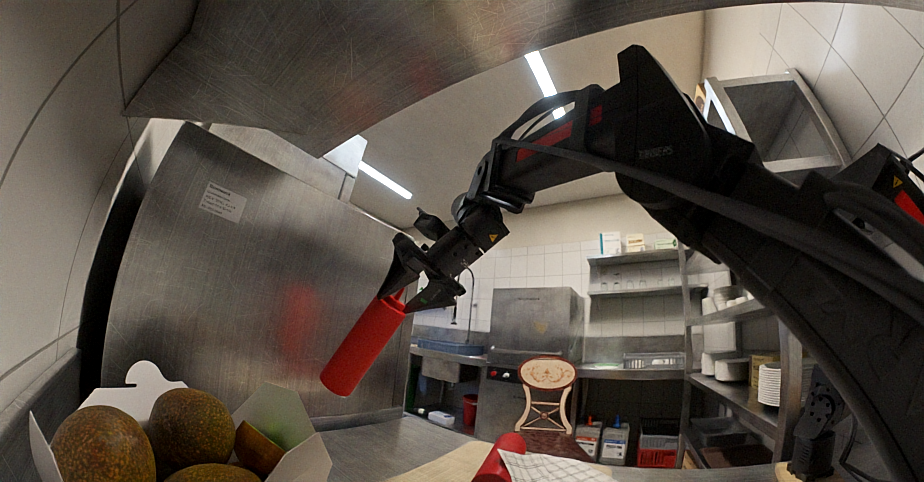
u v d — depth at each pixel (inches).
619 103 6.32
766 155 26.81
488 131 79.76
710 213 4.03
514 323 79.67
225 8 6.44
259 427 7.52
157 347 8.70
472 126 78.44
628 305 86.40
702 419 37.03
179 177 10.75
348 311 20.22
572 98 8.38
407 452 14.92
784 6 11.15
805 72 12.76
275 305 15.37
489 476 9.78
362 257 22.10
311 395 16.17
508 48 8.90
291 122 12.05
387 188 121.67
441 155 94.28
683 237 4.16
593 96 8.06
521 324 78.32
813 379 5.43
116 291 7.29
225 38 7.79
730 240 3.32
